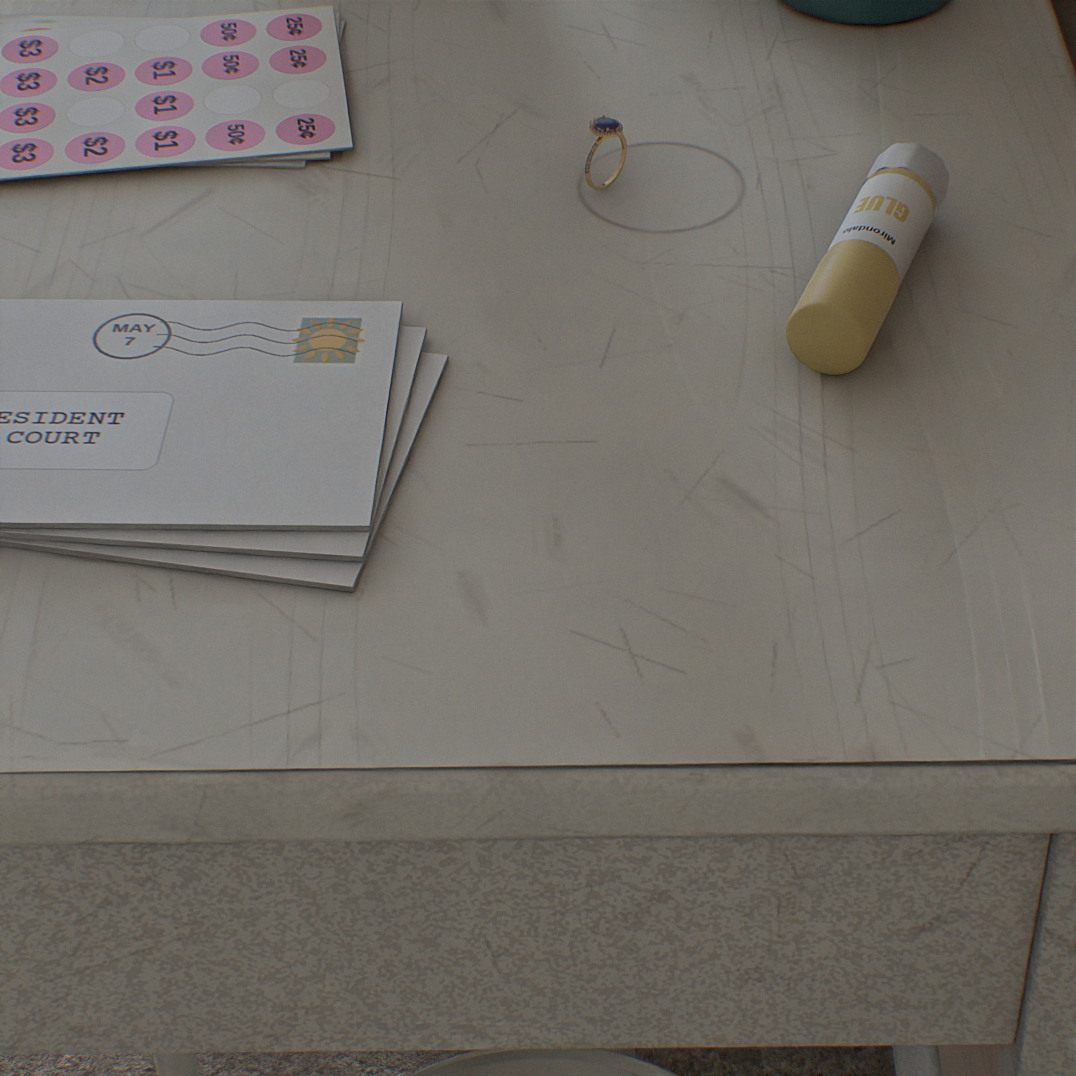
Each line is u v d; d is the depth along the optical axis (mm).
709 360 696
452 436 671
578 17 858
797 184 769
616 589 620
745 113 804
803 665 596
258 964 653
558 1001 663
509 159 784
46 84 821
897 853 623
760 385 686
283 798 572
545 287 727
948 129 794
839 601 615
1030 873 628
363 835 580
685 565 627
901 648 601
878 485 651
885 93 812
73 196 772
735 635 605
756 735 578
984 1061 1165
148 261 742
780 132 794
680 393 684
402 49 842
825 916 640
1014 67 824
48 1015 668
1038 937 639
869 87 816
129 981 658
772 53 835
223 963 653
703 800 572
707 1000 663
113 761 575
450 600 618
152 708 589
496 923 642
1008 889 632
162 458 655
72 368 688
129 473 650
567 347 703
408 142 794
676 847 622
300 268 737
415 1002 664
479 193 769
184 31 848
